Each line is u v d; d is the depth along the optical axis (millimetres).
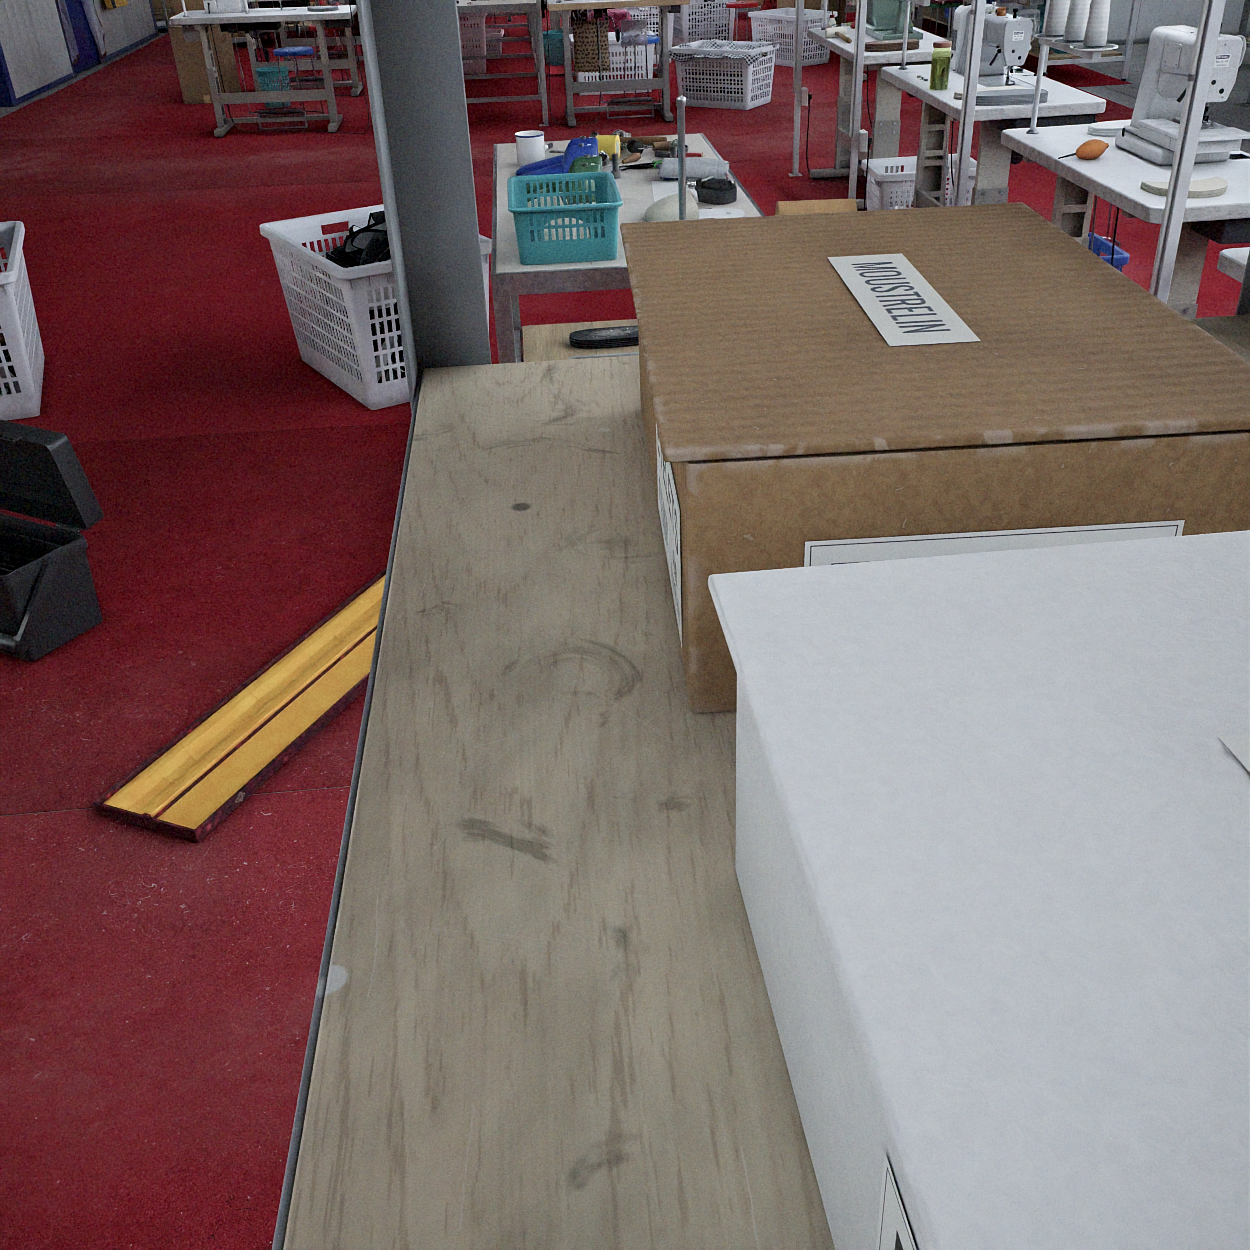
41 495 3198
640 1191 231
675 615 401
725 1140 239
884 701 220
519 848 312
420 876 305
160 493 3865
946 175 5626
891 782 201
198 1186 1811
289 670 2950
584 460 516
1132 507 332
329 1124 245
